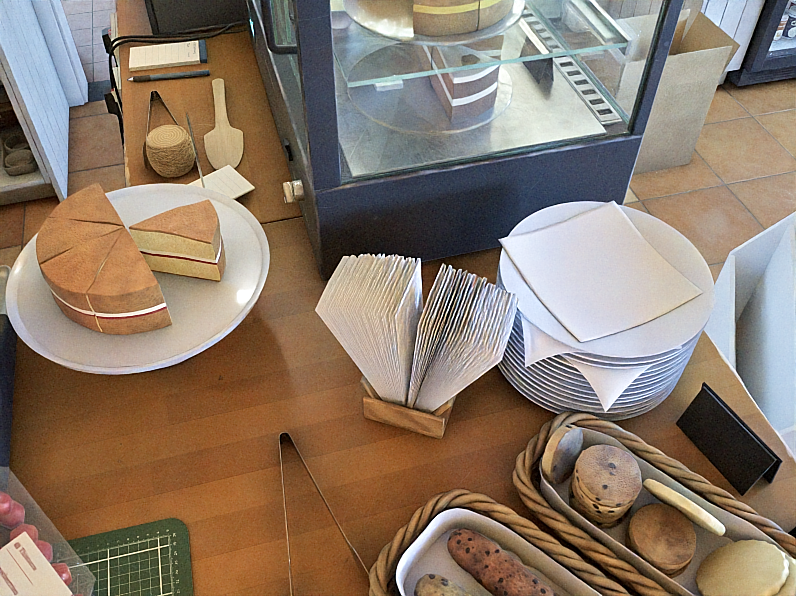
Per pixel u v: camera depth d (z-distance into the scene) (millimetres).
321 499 796
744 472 793
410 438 847
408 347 808
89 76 3002
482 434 851
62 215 839
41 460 823
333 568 746
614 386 766
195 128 1233
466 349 738
